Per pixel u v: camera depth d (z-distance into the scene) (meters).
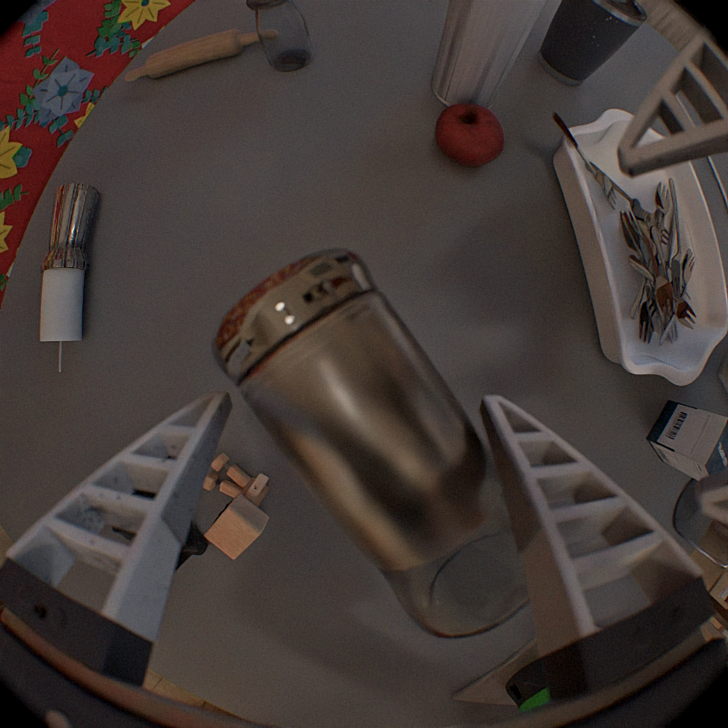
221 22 0.293
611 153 0.280
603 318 0.282
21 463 0.376
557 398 0.322
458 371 0.325
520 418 0.094
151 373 0.342
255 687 0.393
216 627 0.377
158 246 0.328
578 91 0.281
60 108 0.254
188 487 0.073
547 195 0.302
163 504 0.063
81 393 0.351
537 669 0.328
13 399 0.364
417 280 0.319
